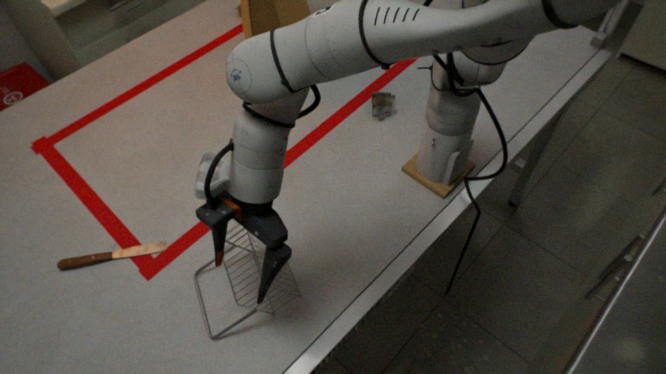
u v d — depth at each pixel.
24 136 1.087
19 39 1.754
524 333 1.559
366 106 1.116
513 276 1.677
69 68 1.535
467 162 0.995
